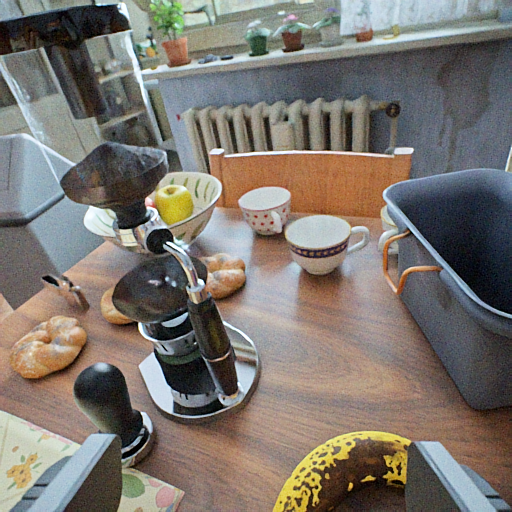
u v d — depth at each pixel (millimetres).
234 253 579
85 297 545
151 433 331
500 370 268
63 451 340
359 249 497
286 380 369
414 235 336
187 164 2170
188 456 321
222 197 744
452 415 313
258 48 1547
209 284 480
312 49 1453
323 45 1431
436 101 1449
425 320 371
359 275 486
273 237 600
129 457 313
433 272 315
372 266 497
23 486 319
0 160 1202
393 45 1275
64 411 382
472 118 1432
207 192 653
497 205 369
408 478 95
